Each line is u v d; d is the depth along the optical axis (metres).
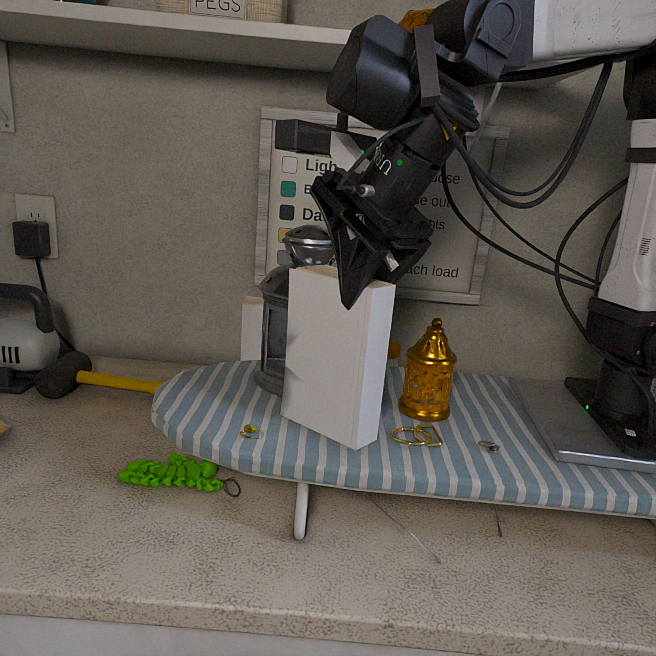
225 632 0.496
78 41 0.813
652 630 0.499
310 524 0.597
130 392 0.879
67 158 0.927
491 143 0.890
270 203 0.930
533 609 0.508
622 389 0.611
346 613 0.484
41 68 0.886
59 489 0.621
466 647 0.485
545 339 1.000
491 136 0.877
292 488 0.659
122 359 1.011
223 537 0.565
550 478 0.526
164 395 0.630
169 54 0.845
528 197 0.924
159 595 0.486
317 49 0.705
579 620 0.501
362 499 0.649
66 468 0.661
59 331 1.023
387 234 0.458
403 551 0.568
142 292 0.995
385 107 0.408
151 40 0.750
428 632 0.481
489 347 1.008
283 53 0.752
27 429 0.742
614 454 0.558
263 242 0.940
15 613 0.487
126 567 0.515
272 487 0.657
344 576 0.526
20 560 0.514
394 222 0.458
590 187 0.917
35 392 0.851
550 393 0.704
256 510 0.612
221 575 0.514
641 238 0.555
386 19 0.394
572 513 0.661
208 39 0.706
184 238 0.962
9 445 0.701
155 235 0.962
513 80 0.501
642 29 0.463
